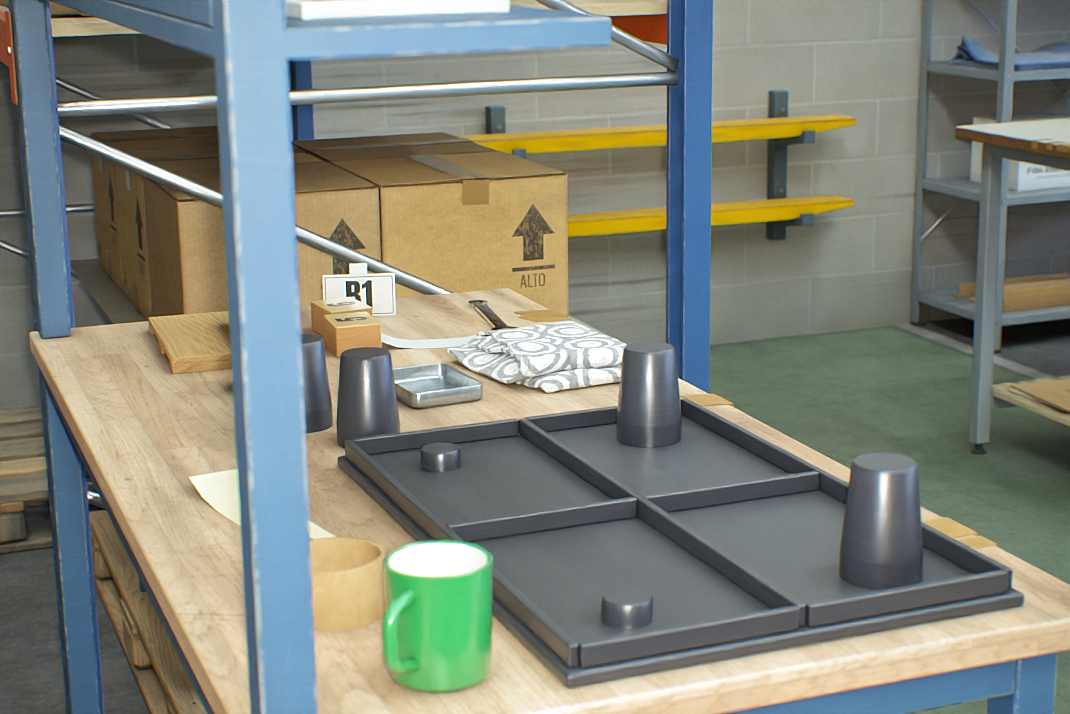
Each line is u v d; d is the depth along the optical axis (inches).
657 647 52.90
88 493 107.94
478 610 51.50
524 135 221.24
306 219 118.17
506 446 73.80
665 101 233.36
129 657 141.99
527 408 81.14
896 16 242.72
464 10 49.36
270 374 46.31
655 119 233.42
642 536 63.00
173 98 104.72
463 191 121.57
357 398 74.84
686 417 77.59
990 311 189.74
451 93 110.54
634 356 72.92
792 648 54.52
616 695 51.45
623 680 52.44
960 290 247.19
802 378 225.48
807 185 243.52
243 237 45.27
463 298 104.32
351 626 56.41
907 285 252.68
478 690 51.92
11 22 100.40
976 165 243.63
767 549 61.55
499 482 69.18
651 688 51.88
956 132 187.27
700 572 59.52
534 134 222.11
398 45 45.61
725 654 53.56
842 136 243.79
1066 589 58.86
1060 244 260.44
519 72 225.41
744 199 240.58
